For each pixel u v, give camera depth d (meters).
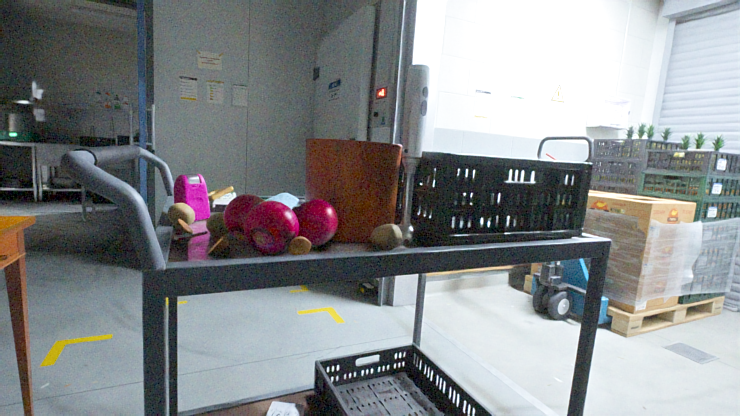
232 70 3.581
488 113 2.813
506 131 2.920
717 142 2.683
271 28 3.671
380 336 2.146
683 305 2.575
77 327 2.024
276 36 3.702
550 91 3.048
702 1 3.025
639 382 1.853
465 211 0.677
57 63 5.961
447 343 2.116
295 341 2.028
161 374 0.460
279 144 3.876
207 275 0.465
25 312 1.238
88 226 4.273
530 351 2.088
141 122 2.788
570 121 3.207
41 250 3.297
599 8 3.146
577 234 0.820
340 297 2.681
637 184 2.824
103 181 0.406
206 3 3.405
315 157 0.654
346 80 3.056
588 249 0.780
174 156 3.485
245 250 0.561
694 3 3.073
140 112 2.776
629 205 2.364
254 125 3.743
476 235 0.693
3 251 1.101
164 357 0.459
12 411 1.389
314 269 0.525
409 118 0.652
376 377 1.375
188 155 3.533
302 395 1.267
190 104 3.475
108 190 0.408
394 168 0.672
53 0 5.019
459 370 1.854
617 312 2.381
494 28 2.721
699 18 3.191
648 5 3.407
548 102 3.063
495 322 2.435
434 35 2.385
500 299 2.848
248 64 3.633
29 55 5.804
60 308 2.230
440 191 0.643
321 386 1.240
